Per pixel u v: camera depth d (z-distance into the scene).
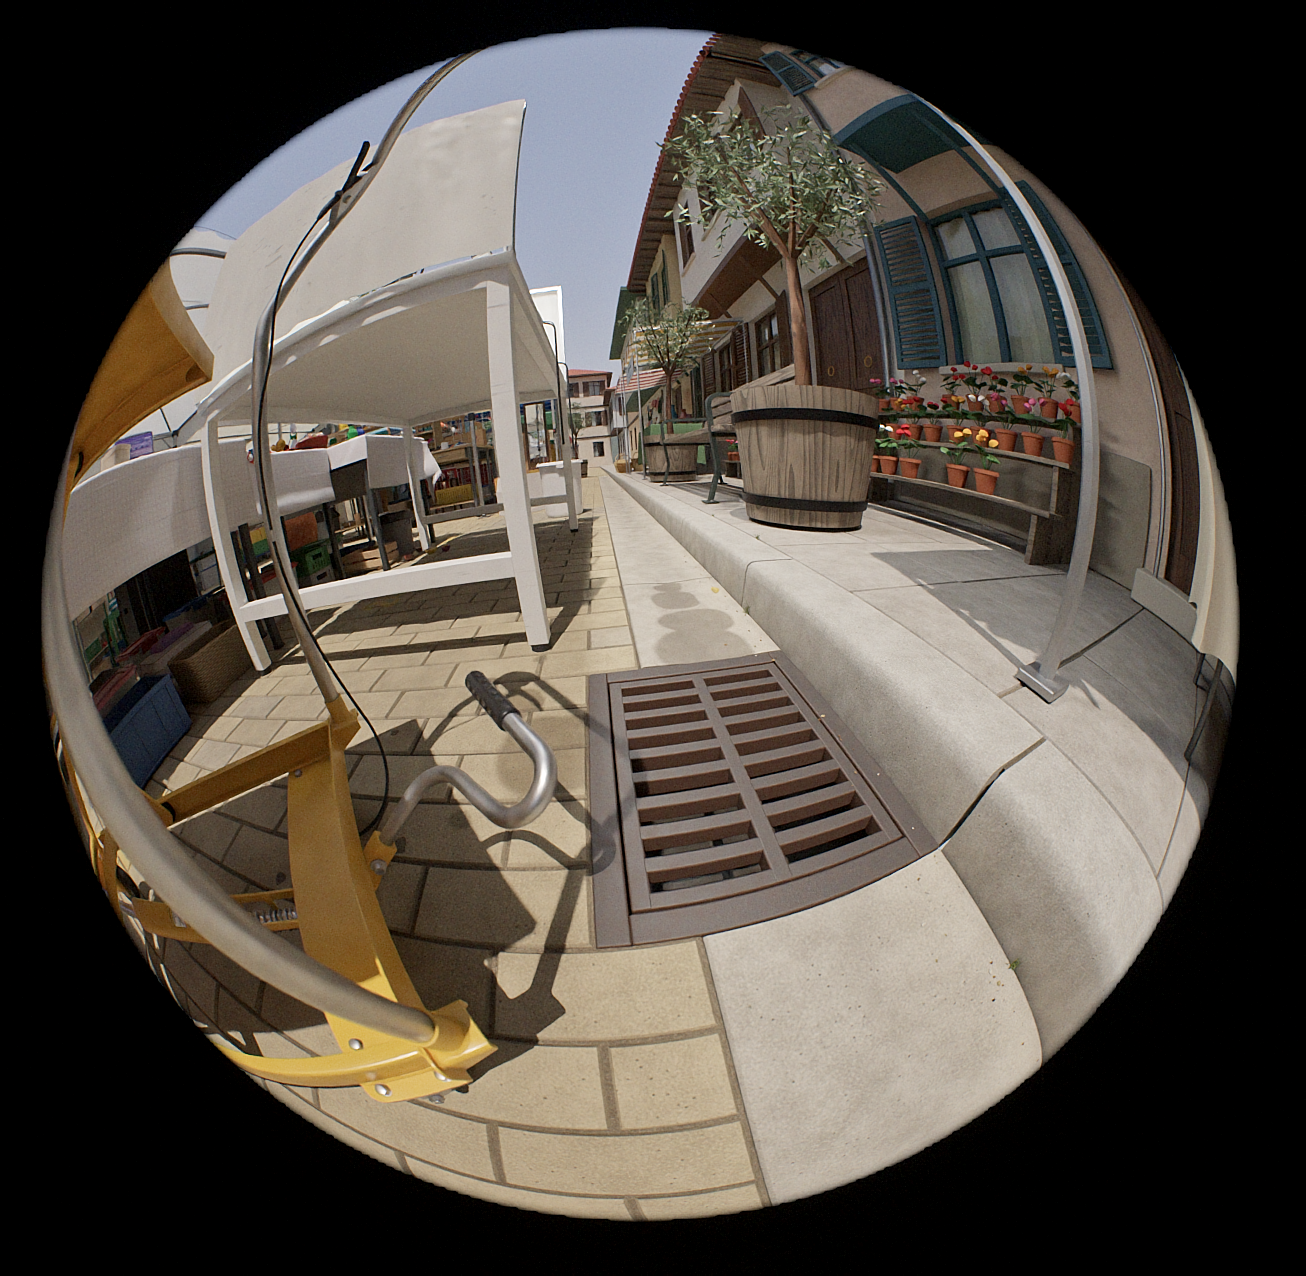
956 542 1.147
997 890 0.189
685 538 1.555
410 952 0.227
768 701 0.605
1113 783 0.142
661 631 0.862
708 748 0.513
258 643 0.714
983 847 0.230
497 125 0.208
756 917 0.278
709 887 0.318
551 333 1.631
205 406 0.374
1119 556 0.661
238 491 0.652
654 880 0.352
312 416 0.887
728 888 0.314
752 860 0.359
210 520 0.521
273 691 0.662
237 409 0.510
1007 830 0.206
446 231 0.374
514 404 0.585
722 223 2.776
